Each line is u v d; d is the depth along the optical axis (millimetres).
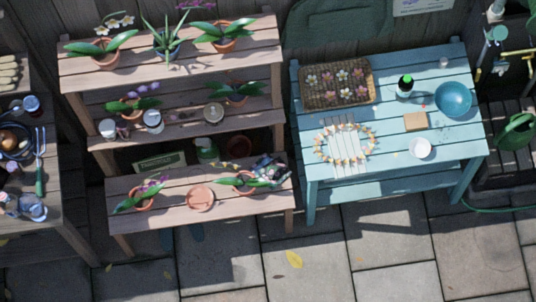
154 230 4757
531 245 4699
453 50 4192
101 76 3604
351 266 4684
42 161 3950
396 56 4189
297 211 4771
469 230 4724
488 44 3932
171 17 3732
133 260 4715
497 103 4581
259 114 4057
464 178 4367
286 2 3757
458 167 4614
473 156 4045
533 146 4513
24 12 3526
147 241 4741
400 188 4588
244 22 3501
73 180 4592
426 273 4665
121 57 3626
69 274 4700
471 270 4664
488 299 4620
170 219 4298
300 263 4688
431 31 4208
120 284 4680
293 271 4681
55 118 4030
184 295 4657
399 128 4088
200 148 4665
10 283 4692
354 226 4743
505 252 4688
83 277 4694
